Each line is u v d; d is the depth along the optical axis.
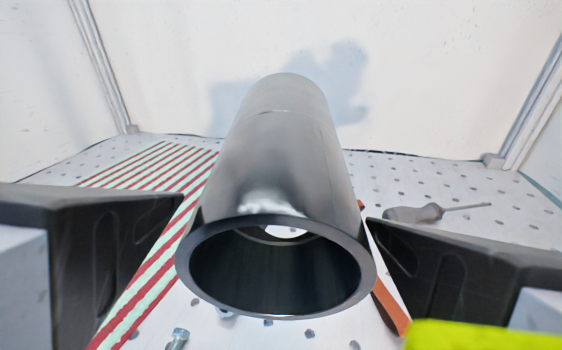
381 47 0.542
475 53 0.495
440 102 0.560
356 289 0.089
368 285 0.086
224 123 0.746
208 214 0.073
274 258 0.130
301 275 0.120
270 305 0.111
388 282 0.327
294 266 0.125
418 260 0.063
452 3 0.473
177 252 0.081
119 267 0.056
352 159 0.629
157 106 0.772
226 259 0.117
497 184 0.516
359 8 0.512
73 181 0.571
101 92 0.751
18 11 0.543
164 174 0.584
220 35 0.616
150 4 0.625
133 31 0.664
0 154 0.546
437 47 0.515
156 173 0.589
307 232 0.135
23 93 0.569
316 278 0.114
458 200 0.475
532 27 0.458
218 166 0.100
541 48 0.474
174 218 0.446
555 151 0.485
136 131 0.824
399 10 0.502
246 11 0.568
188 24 0.614
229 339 0.272
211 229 0.071
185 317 0.294
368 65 0.565
